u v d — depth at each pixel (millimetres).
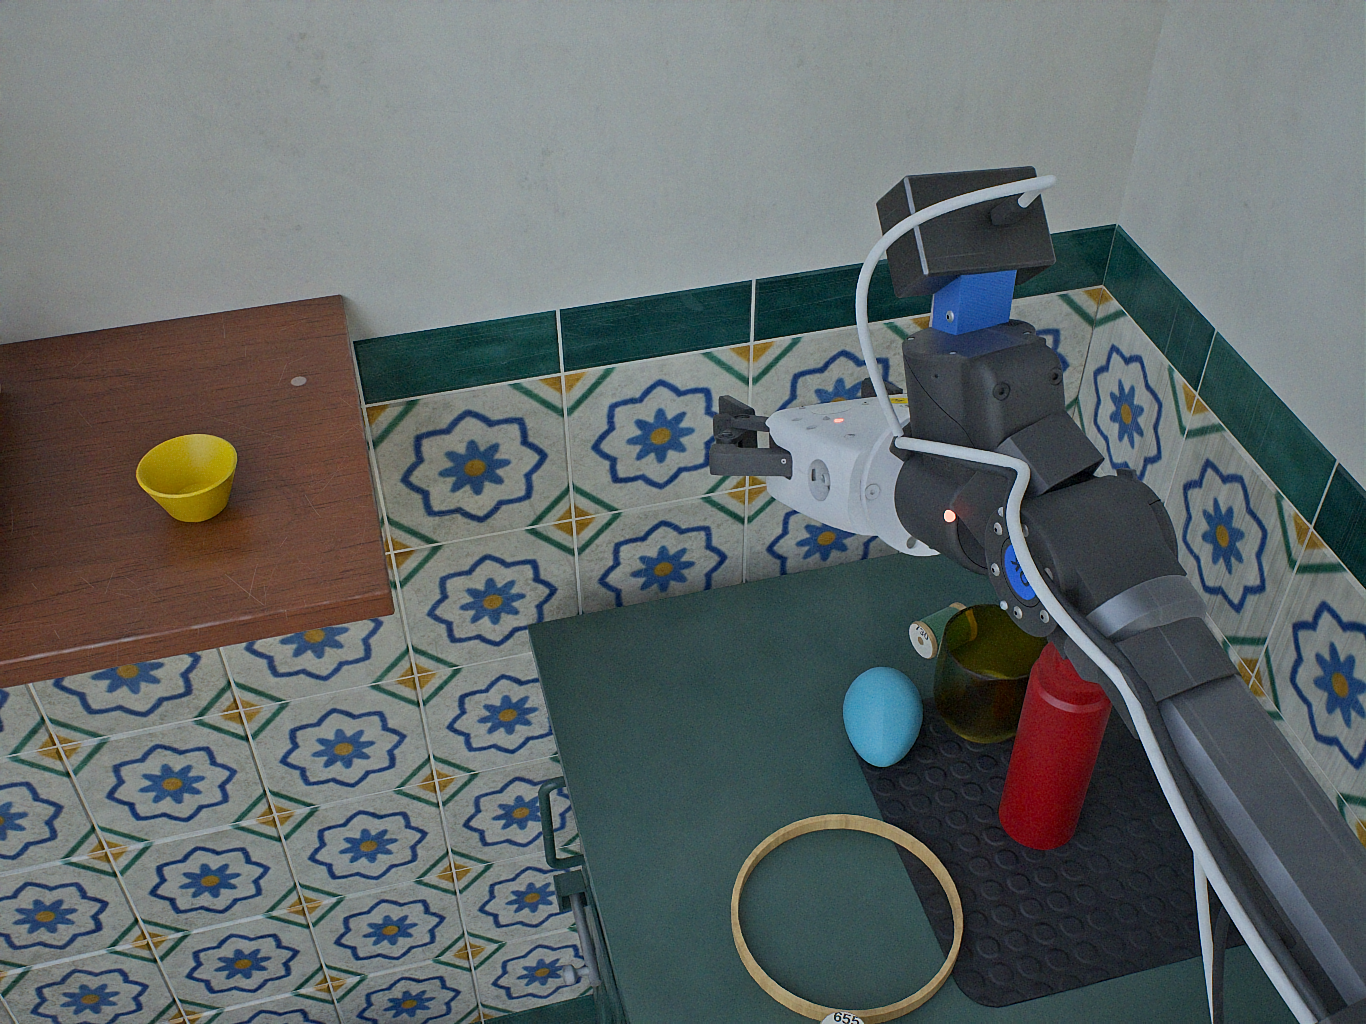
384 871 1449
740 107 996
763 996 953
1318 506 963
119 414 912
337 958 1526
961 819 1053
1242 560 1058
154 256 957
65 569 810
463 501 1160
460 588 1222
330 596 793
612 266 1054
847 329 1149
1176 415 1111
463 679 1296
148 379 939
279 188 949
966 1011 945
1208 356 1058
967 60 1018
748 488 1236
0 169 893
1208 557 1102
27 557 817
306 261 988
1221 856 496
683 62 964
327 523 836
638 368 1118
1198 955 971
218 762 1284
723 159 1020
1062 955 972
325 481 864
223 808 1326
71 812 1278
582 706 1136
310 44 892
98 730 1222
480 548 1198
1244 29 949
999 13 1000
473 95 941
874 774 1083
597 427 1146
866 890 1012
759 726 1120
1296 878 502
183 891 1388
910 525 685
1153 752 527
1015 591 600
